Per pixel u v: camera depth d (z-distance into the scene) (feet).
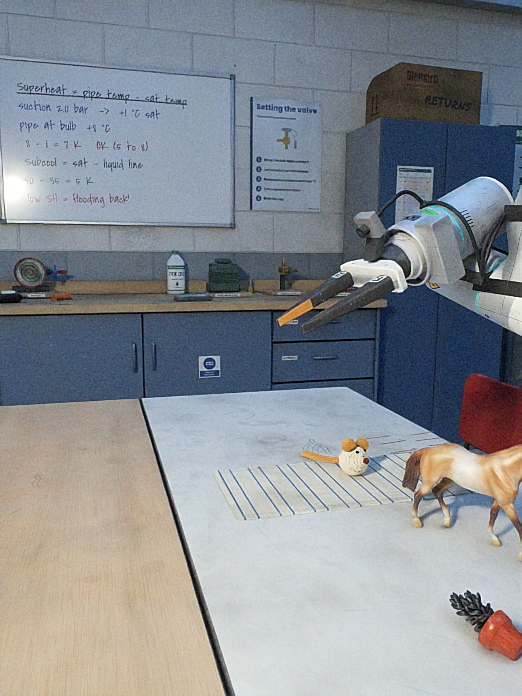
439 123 10.005
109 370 8.582
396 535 2.698
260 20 10.387
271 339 9.239
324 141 11.028
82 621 2.053
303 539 2.654
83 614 2.093
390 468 3.522
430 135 9.995
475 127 10.194
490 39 11.602
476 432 5.407
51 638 1.962
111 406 4.937
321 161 11.072
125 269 10.427
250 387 9.199
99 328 8.453
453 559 2.488
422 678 1.787
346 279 2.882
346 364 9.700
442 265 2.728
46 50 9.568
